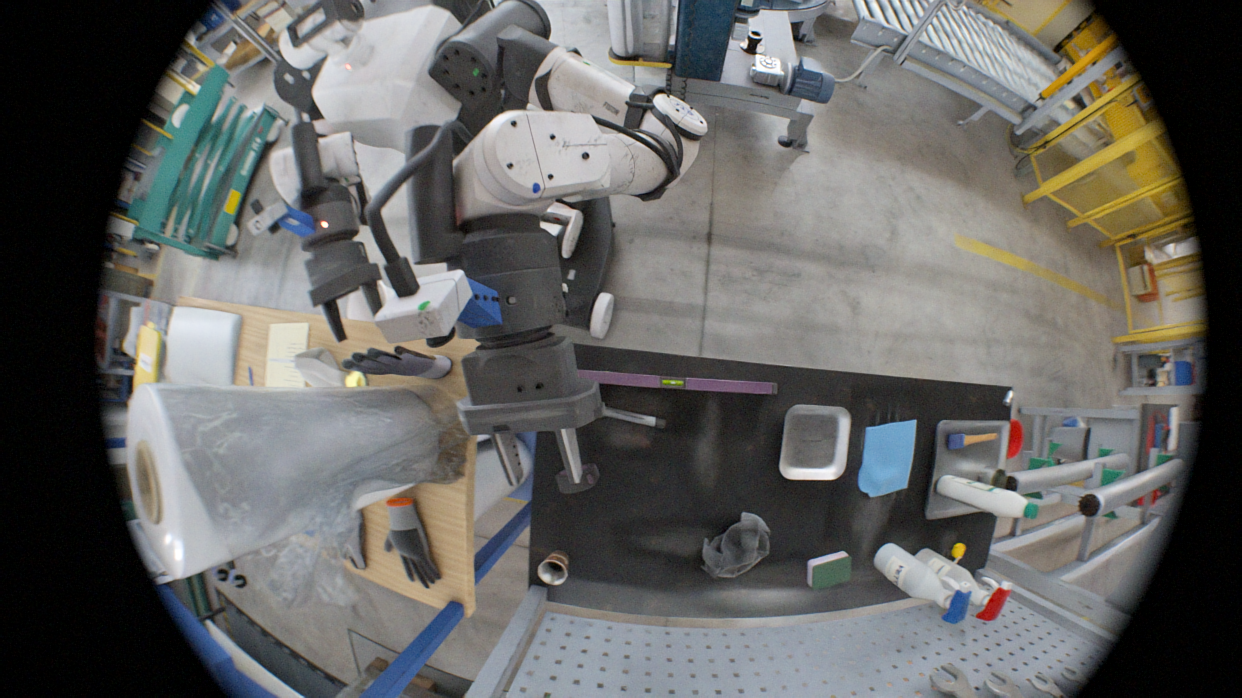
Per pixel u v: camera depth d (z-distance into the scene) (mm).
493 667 352
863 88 1766
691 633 523
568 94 354
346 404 414
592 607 600
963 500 532
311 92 334
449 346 646
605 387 658
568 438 262
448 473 614
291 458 273
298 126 246
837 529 621
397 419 508
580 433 647
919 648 395
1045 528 690
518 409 239
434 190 184
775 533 622
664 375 661
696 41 1098
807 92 1248
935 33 1286
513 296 214
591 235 1438
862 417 650
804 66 1140
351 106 334
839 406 654
